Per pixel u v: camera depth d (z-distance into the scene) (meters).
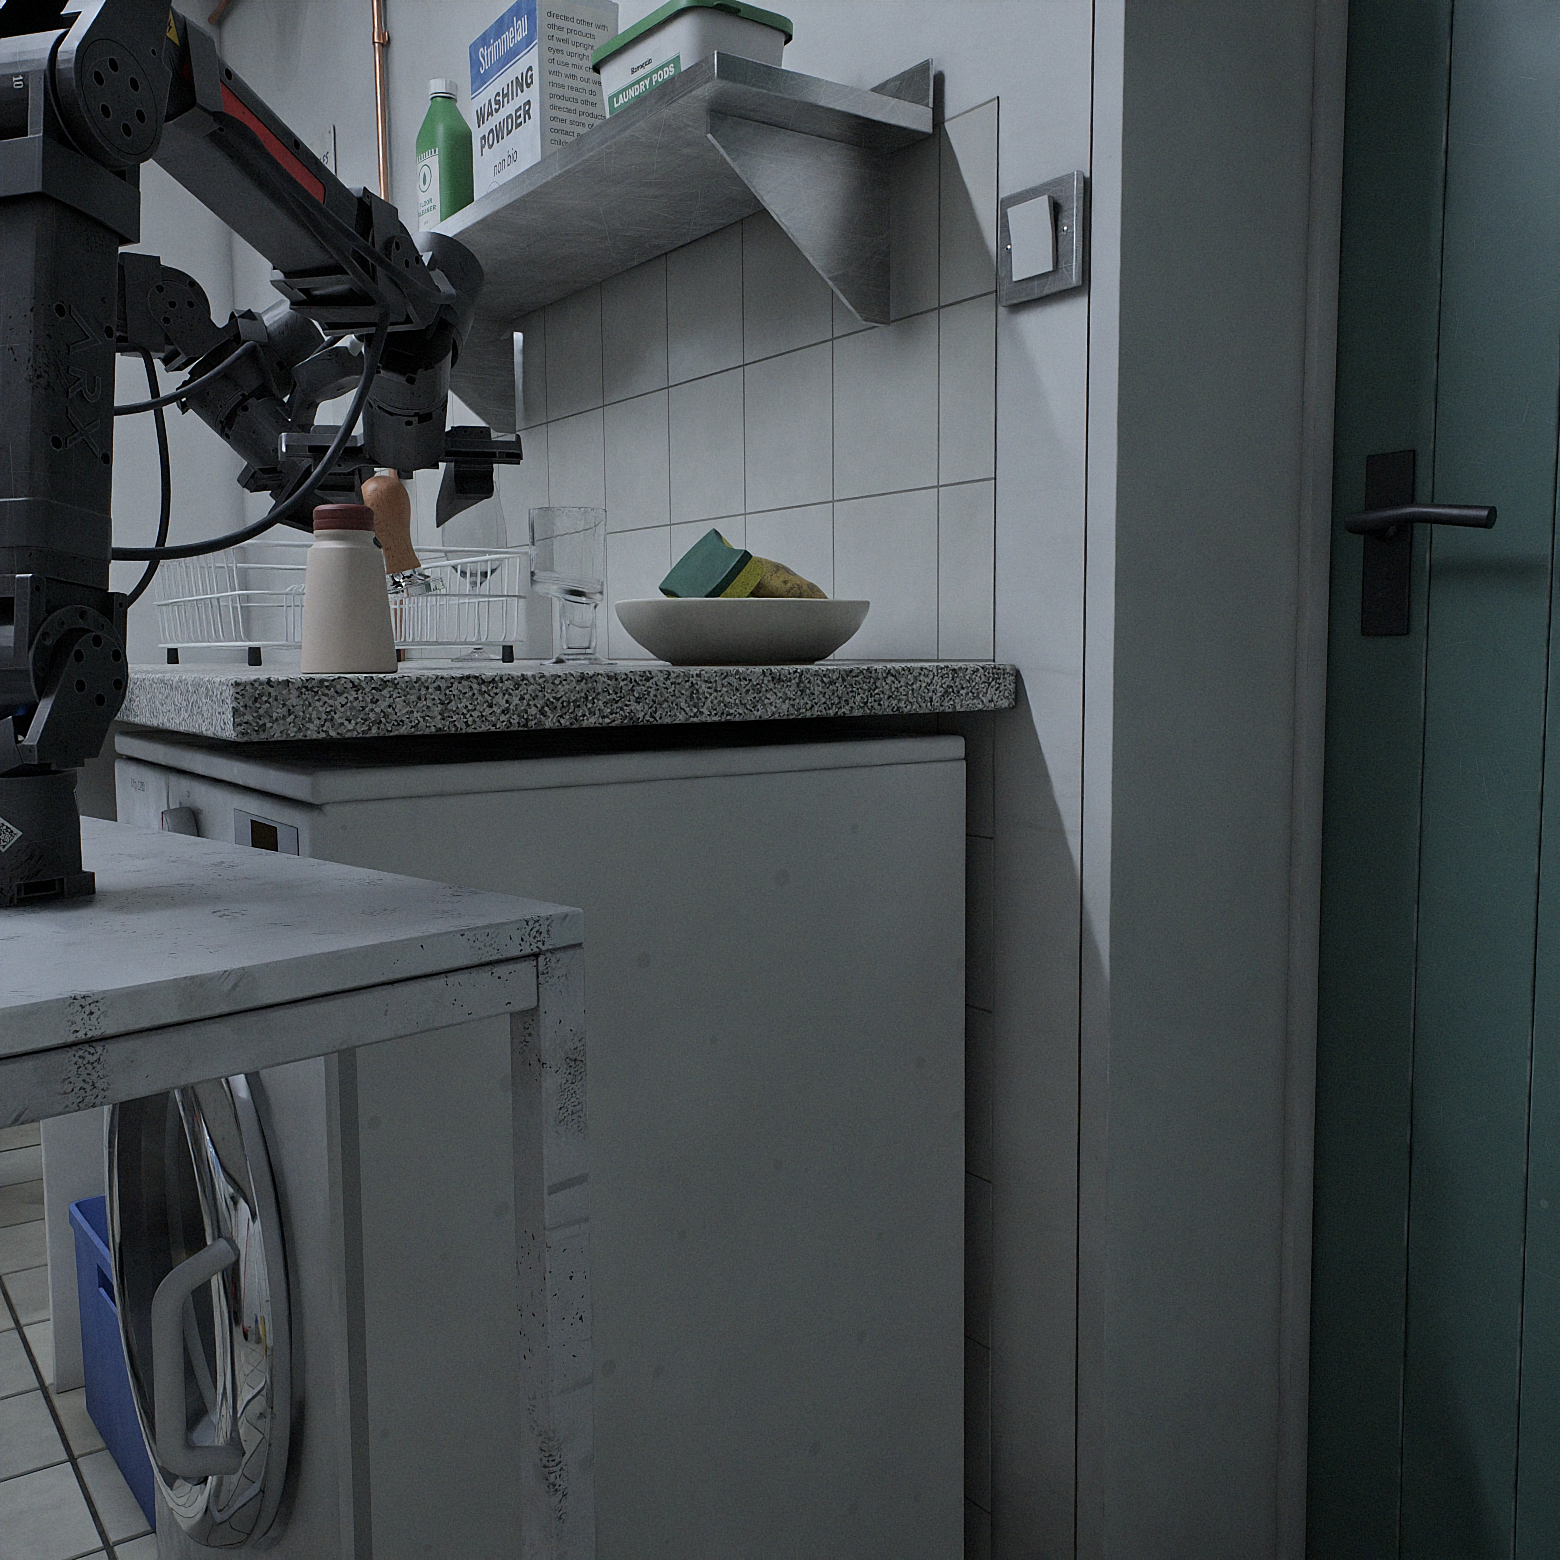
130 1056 0.494
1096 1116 1.173
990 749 1.244
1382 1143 1.254
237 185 0.803
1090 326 1.128
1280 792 1.261
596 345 1.764
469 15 1.999
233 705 0.853
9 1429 1.760
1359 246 1.220
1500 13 1.115
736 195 1.407
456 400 2.113
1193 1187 1.232
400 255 0.911
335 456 0.875
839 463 1.390
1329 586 1.262
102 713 0.676
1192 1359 1.248
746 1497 1.150
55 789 0.660
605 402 1.754
